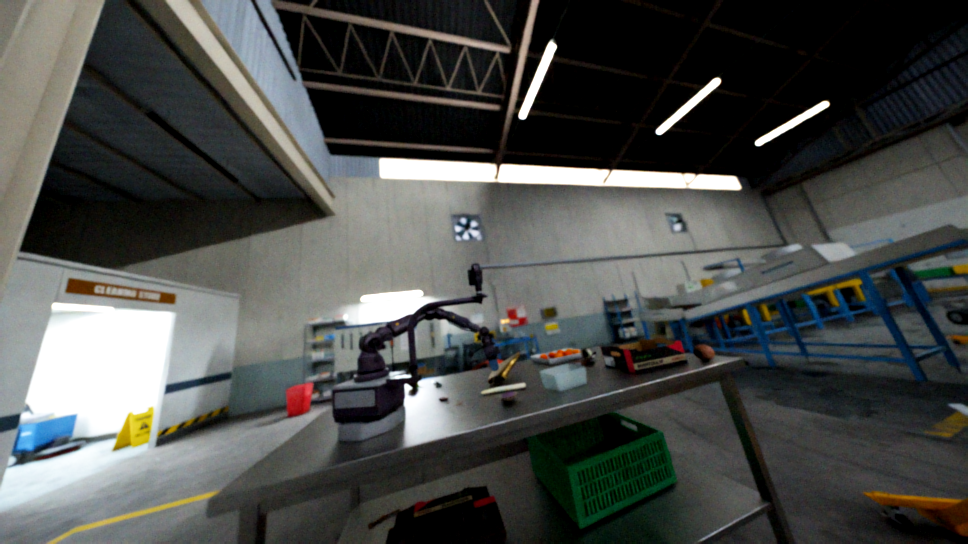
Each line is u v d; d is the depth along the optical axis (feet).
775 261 9.290
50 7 4.939
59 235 15.325
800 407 6.551
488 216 23.606
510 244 23.361
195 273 16.541
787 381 8.379
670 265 27.902
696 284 26.736
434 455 2.194
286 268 18.003
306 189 16.211
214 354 14.442
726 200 34.063
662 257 27.933
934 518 3.109
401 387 2.812
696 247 29.841
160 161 14.133
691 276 28.260
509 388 3.216
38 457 11.535
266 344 16.444
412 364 2.525
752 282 9.997
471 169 24.849
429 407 3.012
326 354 17.148
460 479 4.222
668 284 27.025
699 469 3.646
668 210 30.425
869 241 28.769
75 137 12.008
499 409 2.598
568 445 4.374
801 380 8.297
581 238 25.734
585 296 23.868
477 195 23.954
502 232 23.505
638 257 27.012
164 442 11.385
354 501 3.885
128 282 10.573
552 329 21.904
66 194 15.341
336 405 2.498
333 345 17.404
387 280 19.578
